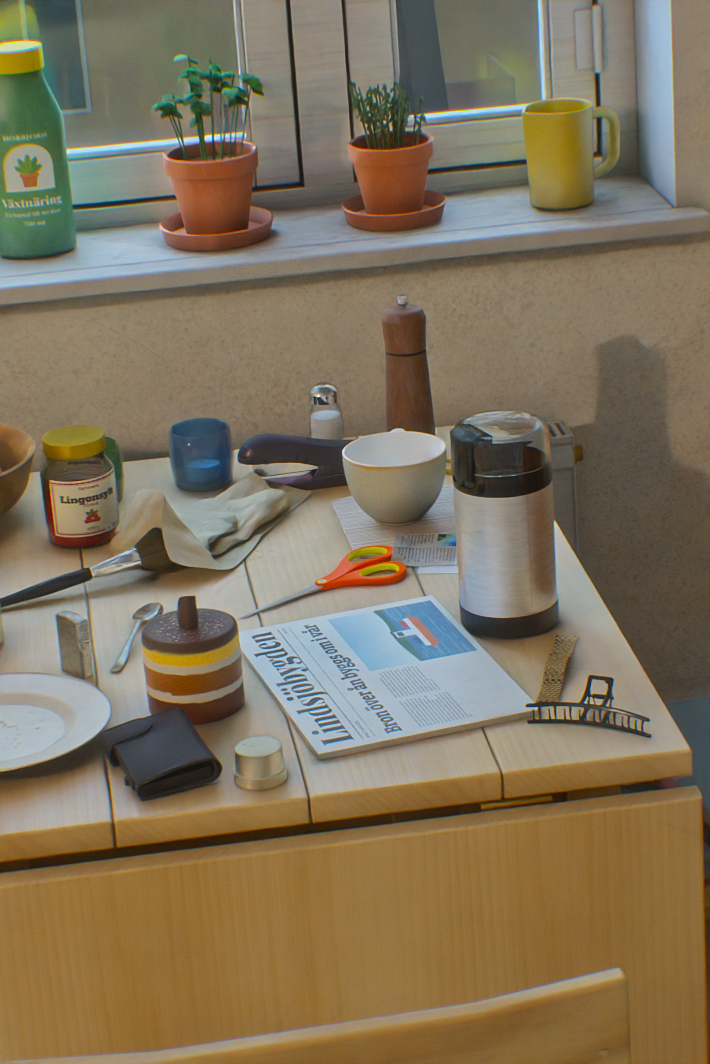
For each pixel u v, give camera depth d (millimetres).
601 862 2202
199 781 2205
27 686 2386
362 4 3169
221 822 2176
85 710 2330
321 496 2828
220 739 2292
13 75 3032
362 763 2230
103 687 2410
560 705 2263
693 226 3080
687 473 3235
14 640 2524
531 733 2260
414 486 2676
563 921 2217
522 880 2198
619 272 3135
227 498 2800
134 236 3163
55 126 3057
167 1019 2199
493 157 3256
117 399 3106
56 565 2696
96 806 2190
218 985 2194
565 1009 1673
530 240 3059
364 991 2215
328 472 2847
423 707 2309
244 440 3144
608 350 3166
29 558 2719
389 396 2889
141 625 2537
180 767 2193
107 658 2470
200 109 3023
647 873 2212
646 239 3125
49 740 2298
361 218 3105
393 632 2464
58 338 3071
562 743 2238
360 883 2179
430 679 2362
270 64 3179
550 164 3115
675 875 2216
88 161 3191
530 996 1670
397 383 2876
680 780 2800
